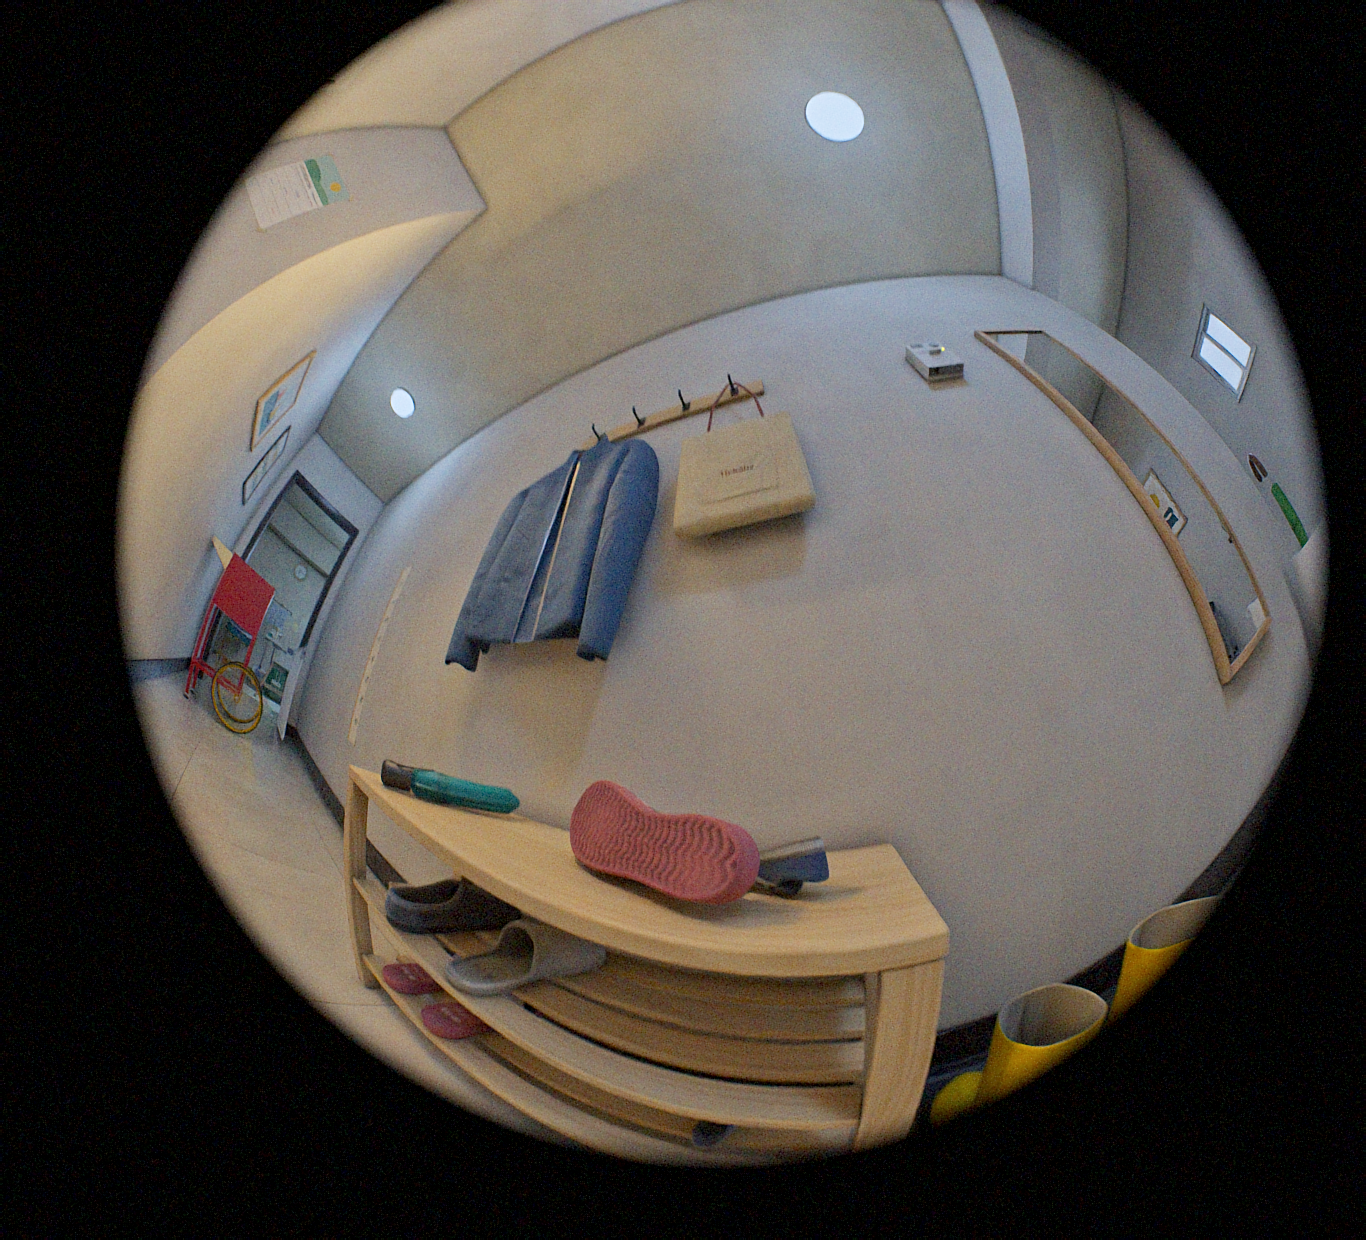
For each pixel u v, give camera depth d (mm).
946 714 377
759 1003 166
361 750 685
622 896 180
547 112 583
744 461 698
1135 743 199
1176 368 660
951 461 609
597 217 1147
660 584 674
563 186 968
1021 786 273
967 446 616
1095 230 628
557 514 877
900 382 812
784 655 513
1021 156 449
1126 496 391
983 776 307
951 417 679
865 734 405
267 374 397
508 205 972
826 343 1067
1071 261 916
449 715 652
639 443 880
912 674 427
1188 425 334
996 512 511
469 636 624
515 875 172
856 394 834
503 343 1633
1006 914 169
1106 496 417
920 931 88
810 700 459
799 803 378
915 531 554
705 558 675
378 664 925
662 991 224
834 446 741
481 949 169
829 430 779
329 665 1211
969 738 345
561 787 480
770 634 541
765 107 694
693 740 477
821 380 923
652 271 1428
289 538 2664
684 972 234
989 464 571
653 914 152
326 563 3425
